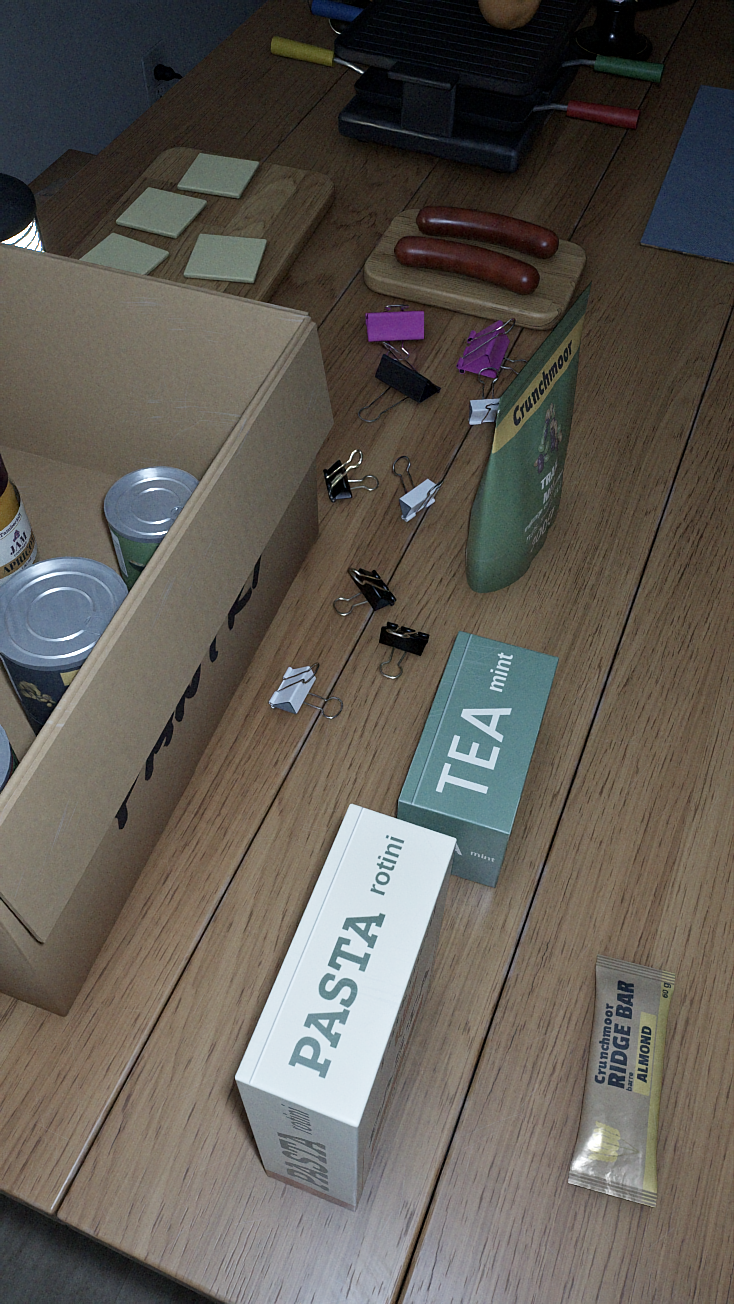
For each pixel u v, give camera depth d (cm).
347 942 42.9
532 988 60.9
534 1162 55.3
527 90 105.4
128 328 72.1
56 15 167.6
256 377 71.5
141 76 194.2
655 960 62.0
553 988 60.9
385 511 83.7
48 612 62.8
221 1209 53.9
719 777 69.4
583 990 60.8
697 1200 54.3
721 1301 51.7
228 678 70.7
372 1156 53.8
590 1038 59.2
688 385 93.5
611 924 63.3
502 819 59.2
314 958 42.4
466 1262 52.6
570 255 102.0
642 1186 54.0
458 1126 56.4
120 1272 116.6
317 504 79.6
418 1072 58.0
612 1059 57.1
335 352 95.7
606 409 91.4
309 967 42.2
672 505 84.5
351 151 117.0
